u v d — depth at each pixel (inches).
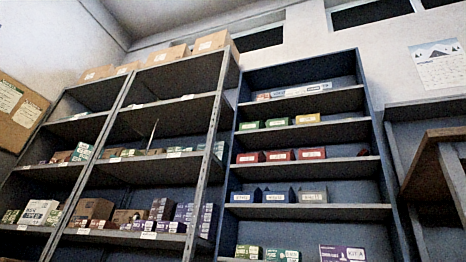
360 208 46.33
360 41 82.43
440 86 63.83
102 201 76.93
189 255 45.57
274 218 60.42
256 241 59.20
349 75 75.57
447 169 29.56
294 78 79.56
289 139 66.16
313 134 62.76
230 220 58.97
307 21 98.47
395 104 57.96
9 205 85.13
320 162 53.88
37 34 99.72
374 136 53.78
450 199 47.11
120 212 73.47
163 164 65.06
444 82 64.02
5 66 88.53
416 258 47.34
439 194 45.67
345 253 43.66
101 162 69.89
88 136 98.65
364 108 64.06
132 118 83.13
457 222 47.98
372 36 81.67
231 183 61.97
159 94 100.83
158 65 87.50
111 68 107.48
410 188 44.85
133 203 80.70
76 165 73.51
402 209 52.46
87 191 92.03
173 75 90.31
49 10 105.25
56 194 97.76
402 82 68.56
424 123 60.39
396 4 93.97
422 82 66.26
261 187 66.28
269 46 108.53
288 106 69.99
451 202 47.66
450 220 48.54
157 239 49.99
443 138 30.73
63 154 94.49
